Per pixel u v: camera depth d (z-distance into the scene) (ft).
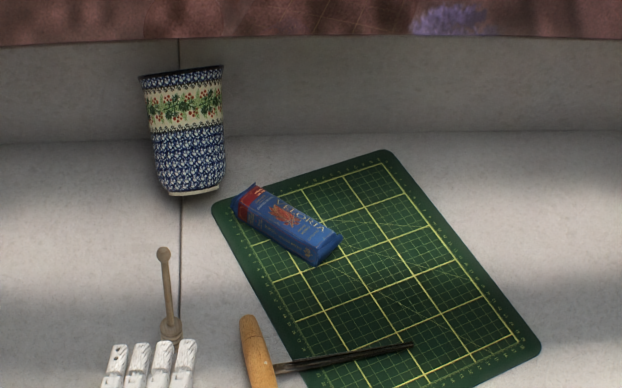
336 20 3.004
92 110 3.124
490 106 3.271
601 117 3.348
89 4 2.872
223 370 2.507
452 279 2.783
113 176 3.077
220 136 2.897
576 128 3.372
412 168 3.173
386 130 3.301
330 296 2.714
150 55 3.007
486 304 2.712
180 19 2.945
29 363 2.481
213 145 2.865
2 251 2.794
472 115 3.291
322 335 2.604
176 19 2.944
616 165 3.241
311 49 3.053
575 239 2.945
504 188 3.117
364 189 3.069
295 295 2.711
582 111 3.322
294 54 3.059
